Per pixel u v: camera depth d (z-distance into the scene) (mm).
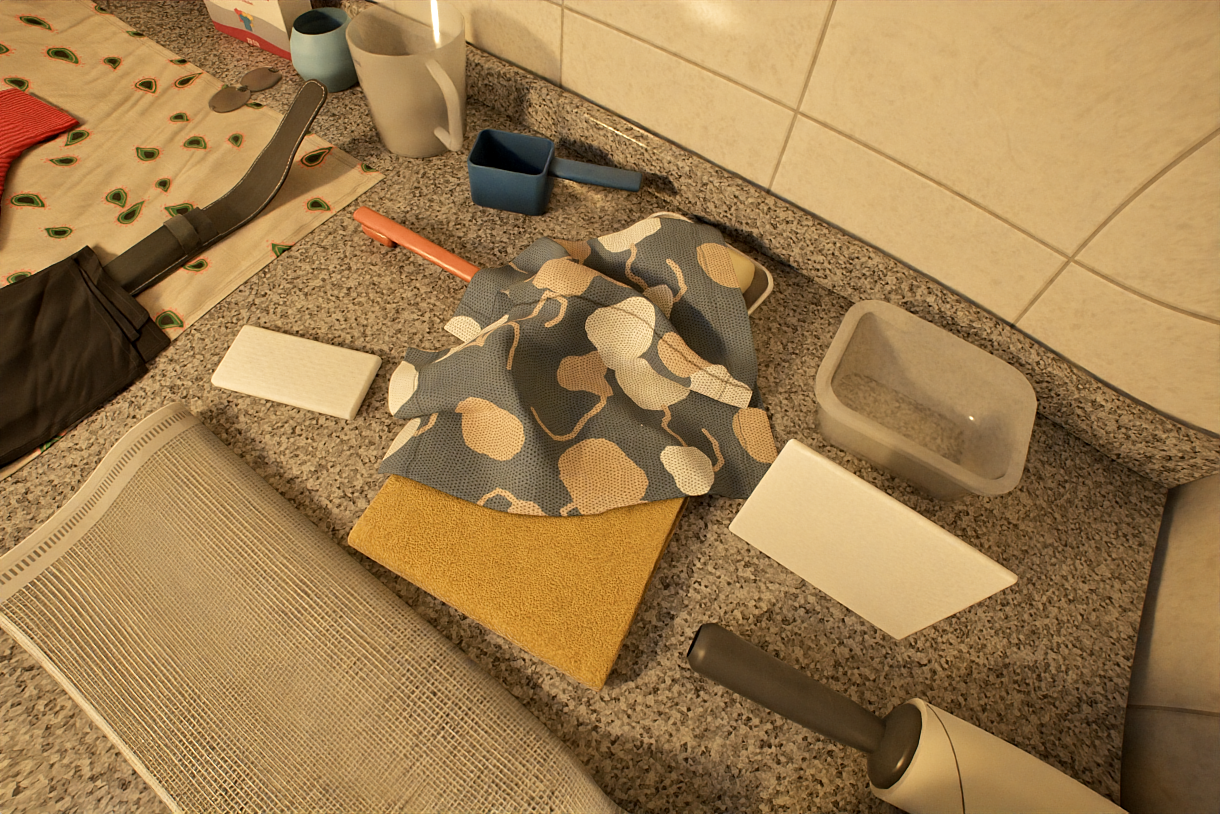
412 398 390
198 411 400
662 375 424
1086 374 421
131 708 305
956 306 429
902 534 282
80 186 497
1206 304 352
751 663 308
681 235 456
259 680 315
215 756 297
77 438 385
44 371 402
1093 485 411
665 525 362
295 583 333
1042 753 325
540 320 396
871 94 388
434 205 504
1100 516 399
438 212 500
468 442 379
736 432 413
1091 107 319
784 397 431
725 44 425
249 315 440
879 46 364
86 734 304
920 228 432
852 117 407
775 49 406
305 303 448
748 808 308
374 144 537
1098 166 334
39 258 456
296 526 367
